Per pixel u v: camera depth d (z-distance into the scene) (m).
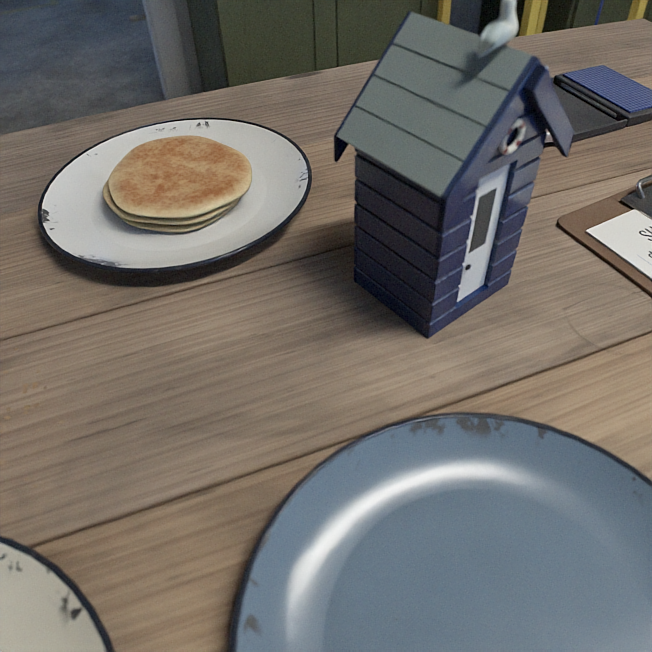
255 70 1.736
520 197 0.336
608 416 0.320
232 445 0.315
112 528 0.283
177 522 0.285
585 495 0.278
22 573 0.254
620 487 0.276
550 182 0.483
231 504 0.291
